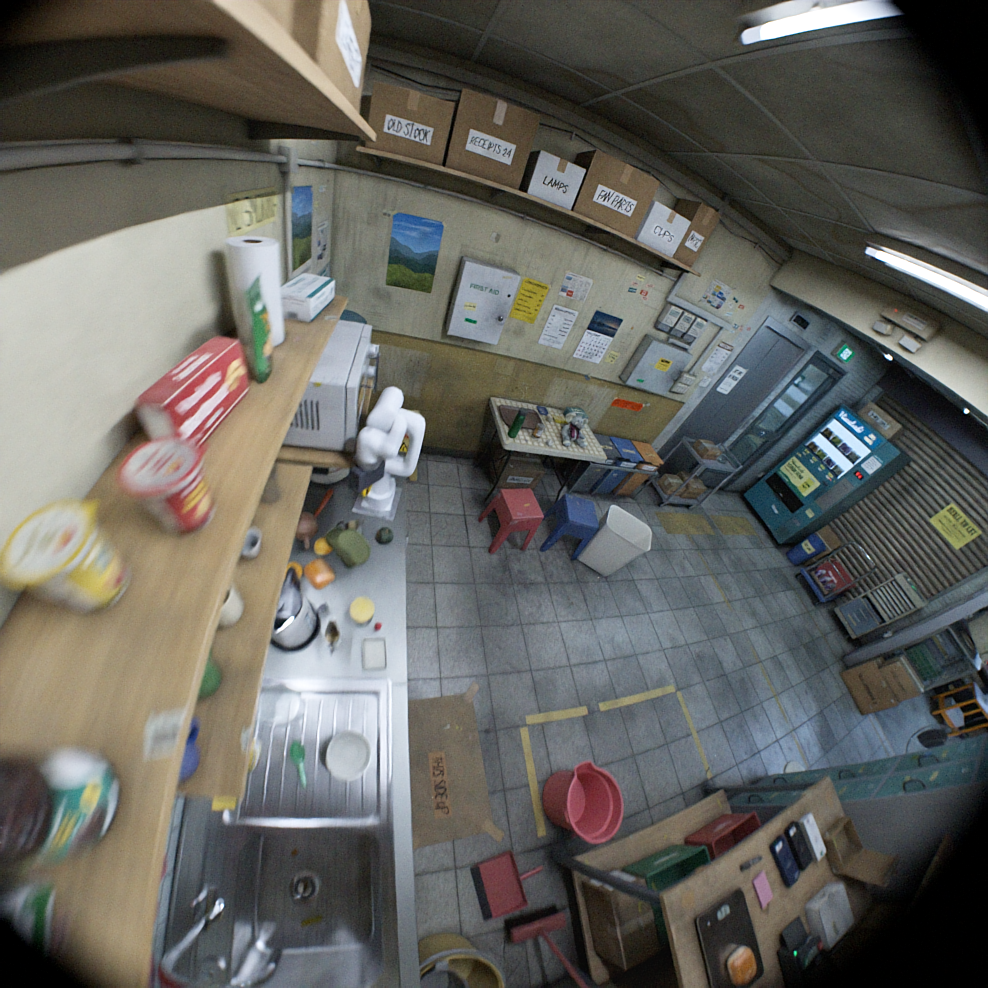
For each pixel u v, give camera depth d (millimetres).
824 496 2929
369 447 864
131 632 270
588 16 577
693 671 2028
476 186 1510
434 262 1792
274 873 599
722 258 1811
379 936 501
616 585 2439
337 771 702
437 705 1577
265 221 789
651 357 2268
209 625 304
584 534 2309
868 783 850
